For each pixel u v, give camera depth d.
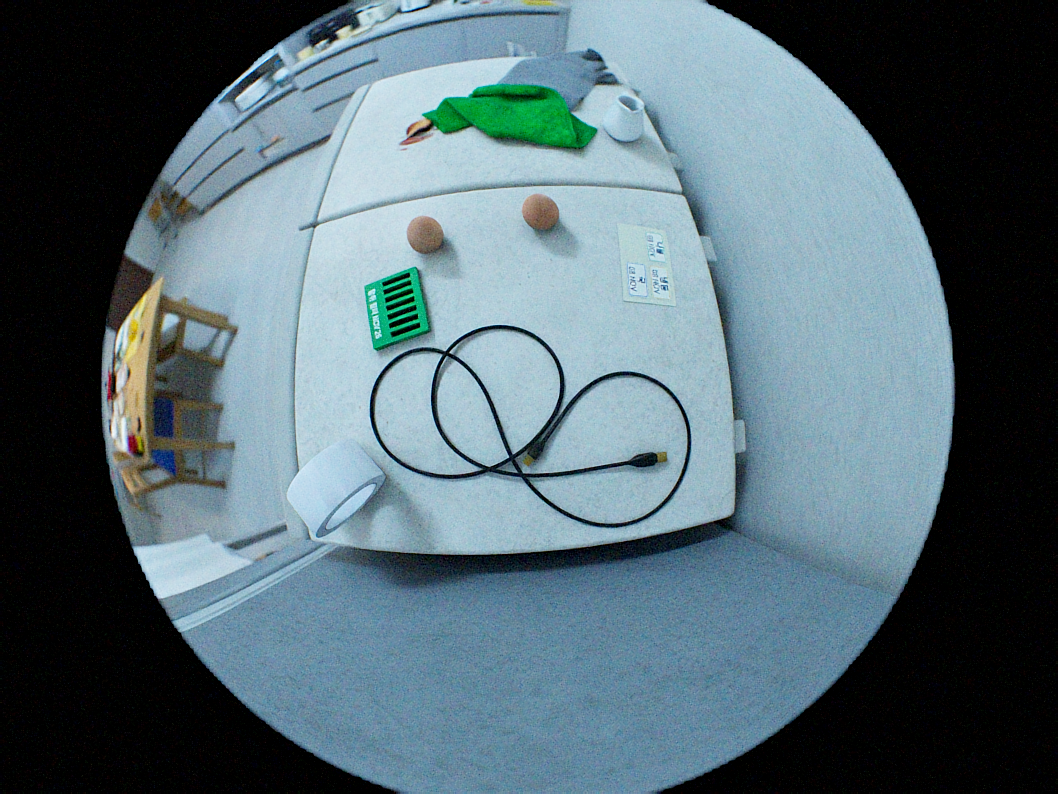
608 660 0.187
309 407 0.366
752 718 0.063
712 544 0.378
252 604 0.198
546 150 0.409
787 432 0.351
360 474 0.283
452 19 0.726
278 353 0.373
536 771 0.071
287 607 0.224
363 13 0.488
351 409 0.367
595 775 0.061
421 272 0.385
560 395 0.367
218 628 0.117
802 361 0.315
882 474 0.164
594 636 0.227
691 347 0.378
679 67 0.347
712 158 0.404
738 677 0.116
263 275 1.380
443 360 0.367
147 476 1.205
